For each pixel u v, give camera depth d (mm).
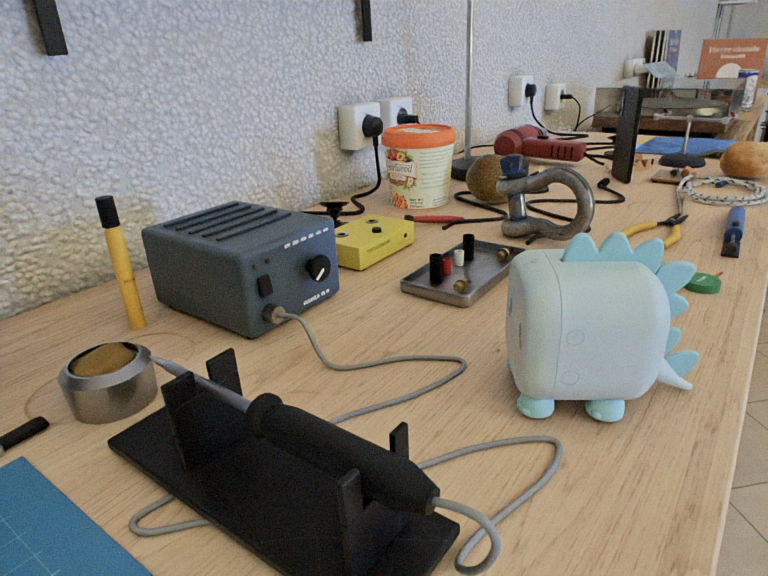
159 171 648
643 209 771
